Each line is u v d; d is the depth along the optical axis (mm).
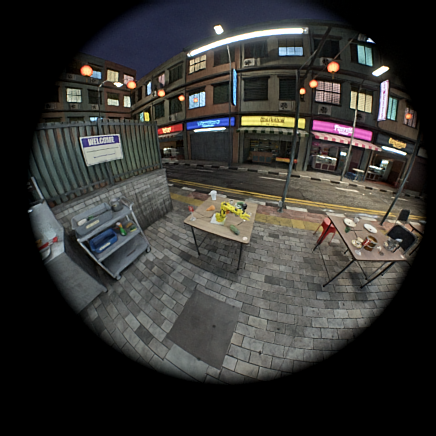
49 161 458
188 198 3135
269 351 400
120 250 1147
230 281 1106
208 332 576
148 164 1900
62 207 581
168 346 405
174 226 2011
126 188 1435
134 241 1364
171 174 5478
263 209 2644
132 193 1546
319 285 885
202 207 1459
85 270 517
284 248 1539
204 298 898
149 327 511
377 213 1897
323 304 669
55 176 536
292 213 2429
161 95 3711
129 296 726
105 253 776
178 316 679
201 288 1005
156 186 2038
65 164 632
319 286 874
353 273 856
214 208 1386
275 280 1074
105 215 832
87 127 794
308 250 1425
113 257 1009
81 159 808
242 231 1056
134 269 1056
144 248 1274
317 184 4294
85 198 843
